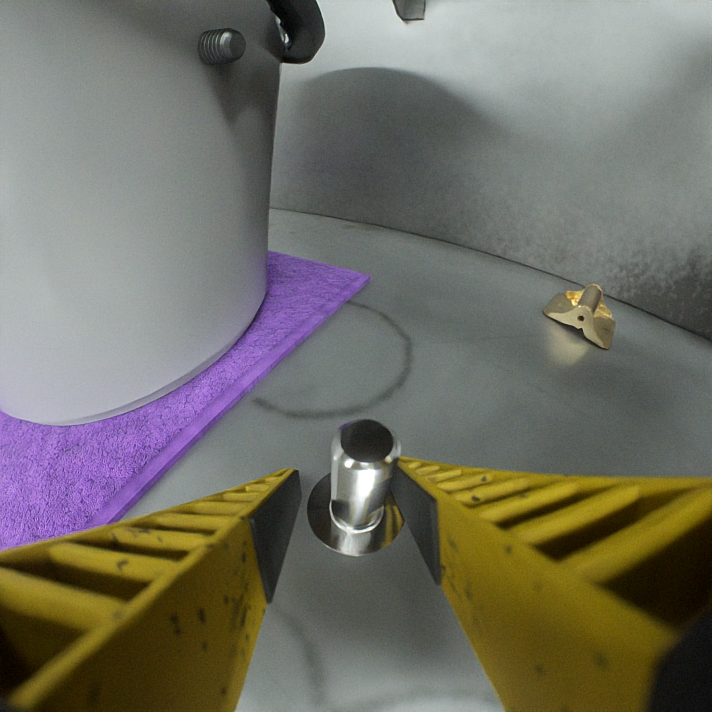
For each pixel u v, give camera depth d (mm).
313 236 323
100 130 59
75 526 78
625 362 179
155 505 97
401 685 57
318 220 372
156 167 80
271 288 220
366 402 147
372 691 56
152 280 100
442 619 73
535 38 173
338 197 365
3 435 99
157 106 68
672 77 132
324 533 85
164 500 99
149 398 130
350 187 351
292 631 69
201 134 87
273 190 402
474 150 264
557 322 215
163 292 107
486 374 165
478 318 211
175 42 59
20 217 56
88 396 103
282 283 227
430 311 214
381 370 165
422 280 251
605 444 125
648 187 193
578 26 149
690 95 132
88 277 80
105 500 90
